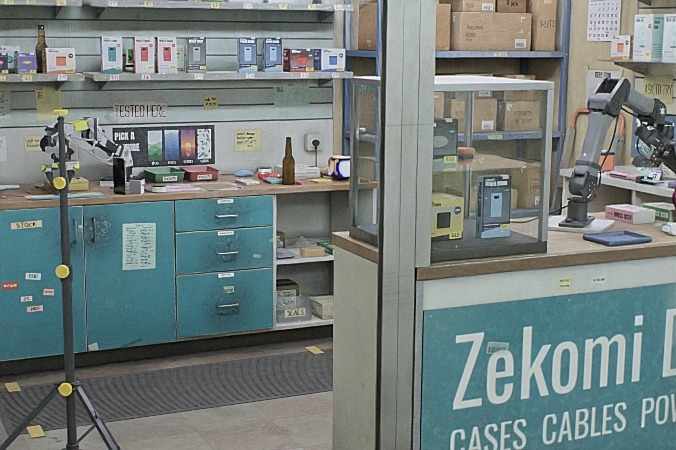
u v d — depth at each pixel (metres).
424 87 2.687
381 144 2.694
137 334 4.969
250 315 5.189
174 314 5.028
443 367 2.864
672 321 3.172
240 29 5.498
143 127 5.375
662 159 3.478
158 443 4.038
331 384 4.721
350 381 3.181
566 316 3.006
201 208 4.999
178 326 5.045
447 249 2.846
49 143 4.799
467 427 2.928
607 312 3.065
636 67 5.265
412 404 2.846
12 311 4.715
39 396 4.533
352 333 3.147
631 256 3.050
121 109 5.312
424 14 2.654
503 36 5.754
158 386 4.674
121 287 4.901
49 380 4.749
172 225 4.954
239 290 5.144
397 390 2.797
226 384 4.705
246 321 5.185
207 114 5.498
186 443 4.041
